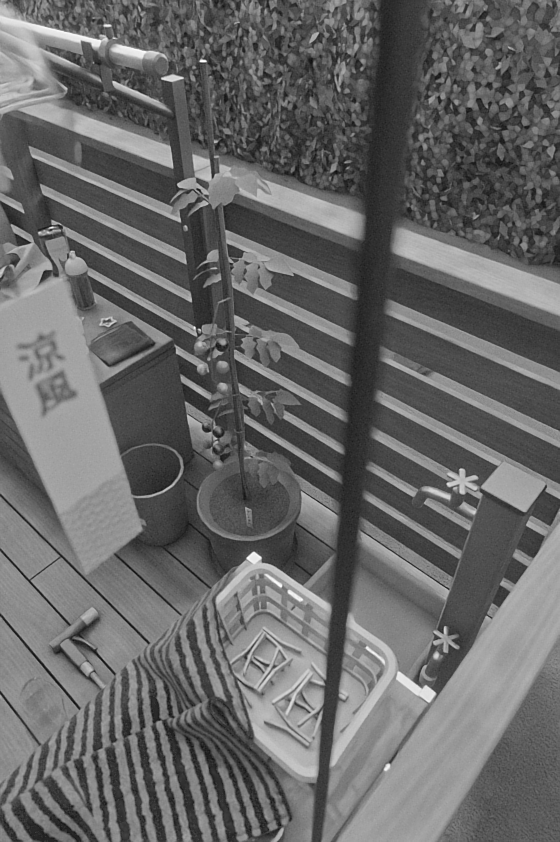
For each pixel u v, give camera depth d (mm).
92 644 1721
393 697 763
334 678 230
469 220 3386
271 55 3662
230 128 4276
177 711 724
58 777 650
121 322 1930
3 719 1598
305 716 744
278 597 866
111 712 728
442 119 3119
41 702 1627
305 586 1707
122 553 1963
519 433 1305
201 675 693
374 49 86
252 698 761
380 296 113
